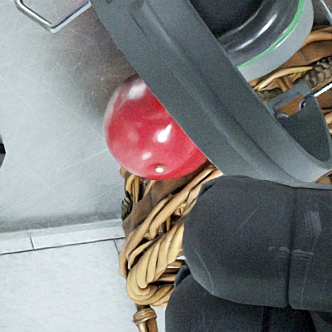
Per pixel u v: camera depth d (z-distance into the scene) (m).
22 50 0.497
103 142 0.660
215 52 0.248
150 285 0.658
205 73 0.252
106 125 0.517
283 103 0.403
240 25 0.391
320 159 0.336
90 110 0.602
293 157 0.279
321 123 0.371
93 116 0.612
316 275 0.121
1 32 0.471
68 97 0.572
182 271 0.163
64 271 0.769
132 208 0.637
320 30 0.596
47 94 0.557
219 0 0.417
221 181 0.132
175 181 0.568
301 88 0.395
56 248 0.781
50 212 0.753
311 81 0.554
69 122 0.606
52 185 0.699
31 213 0.738
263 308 0.146
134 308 0.785
